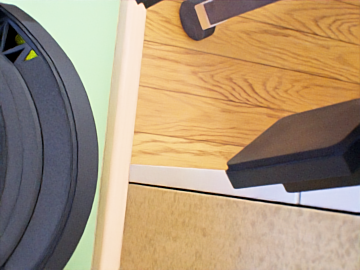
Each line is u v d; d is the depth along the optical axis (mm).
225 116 1049
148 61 992
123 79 408
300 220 365
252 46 1075
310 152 138
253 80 1074
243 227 418
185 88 1019
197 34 986
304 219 362
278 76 1096
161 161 997
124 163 407
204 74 1034
